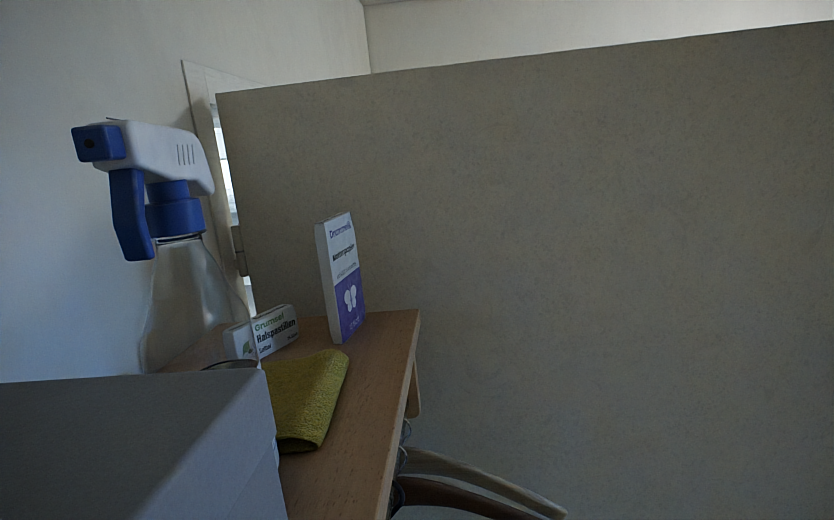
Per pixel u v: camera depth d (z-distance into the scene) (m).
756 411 0.738
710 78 0.632
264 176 0.720
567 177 0.680
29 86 0.415
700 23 2.184
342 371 0.476
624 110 0.652
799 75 0.621
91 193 0.477
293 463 0.357
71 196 0.452
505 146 0.678
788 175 0.652
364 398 0.442
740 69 0.626
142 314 0.538
